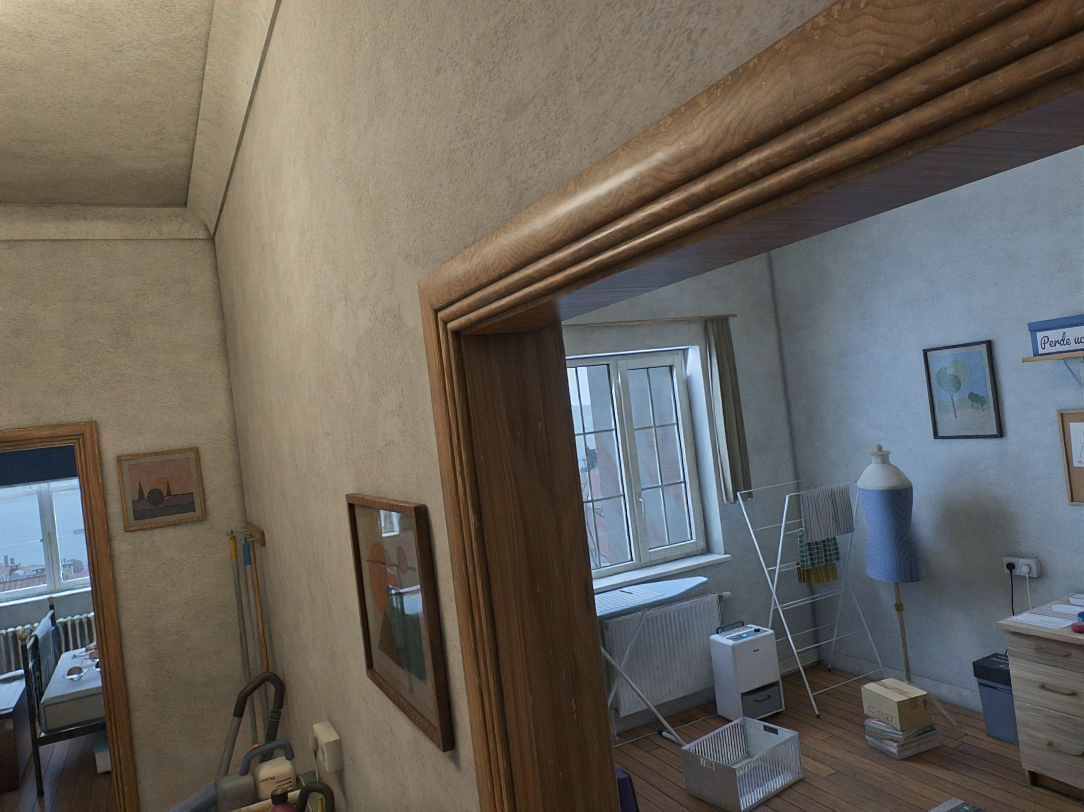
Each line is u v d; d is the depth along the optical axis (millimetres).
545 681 1056
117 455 3570
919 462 4515
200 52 2284
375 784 1796
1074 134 418
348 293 1552
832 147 453
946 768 3780
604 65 673
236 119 2546
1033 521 3961
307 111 1712
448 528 1093
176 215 3682
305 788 2056
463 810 1234
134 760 3523
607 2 659
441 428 1078
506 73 840
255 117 2341
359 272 1461
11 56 2181
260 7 1937
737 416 5078
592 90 694
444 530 1177
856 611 5041
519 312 873
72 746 5514
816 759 4021
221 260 3614
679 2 578
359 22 1299
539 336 1099
